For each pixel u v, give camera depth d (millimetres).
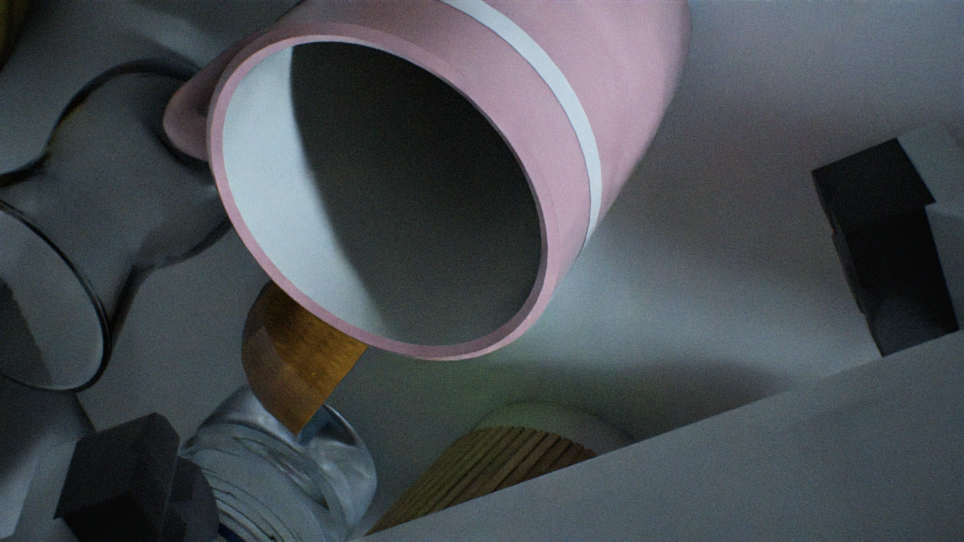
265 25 414
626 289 414
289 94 335
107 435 171
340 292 335
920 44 334
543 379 448
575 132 294
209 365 515
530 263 335
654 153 383
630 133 318
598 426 444
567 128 291
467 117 385
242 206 325
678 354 420
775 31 348
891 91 344
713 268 397
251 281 480
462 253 350
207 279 489
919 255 148
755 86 359
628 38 317
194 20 425
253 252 328
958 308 150
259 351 418
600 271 414
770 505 107
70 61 457
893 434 108
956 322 153
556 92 291
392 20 282
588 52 303
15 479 556
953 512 100
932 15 329
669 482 113
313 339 408
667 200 390
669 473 114
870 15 336
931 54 335
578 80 298
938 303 151
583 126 296
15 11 425
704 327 410
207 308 497
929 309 152
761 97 360
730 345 409
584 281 419
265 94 324
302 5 299
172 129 342
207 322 502
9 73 472
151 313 512
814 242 378
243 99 314
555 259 292
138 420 172
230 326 498
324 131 350
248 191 327
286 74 330
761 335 403
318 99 348
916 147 154
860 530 101
